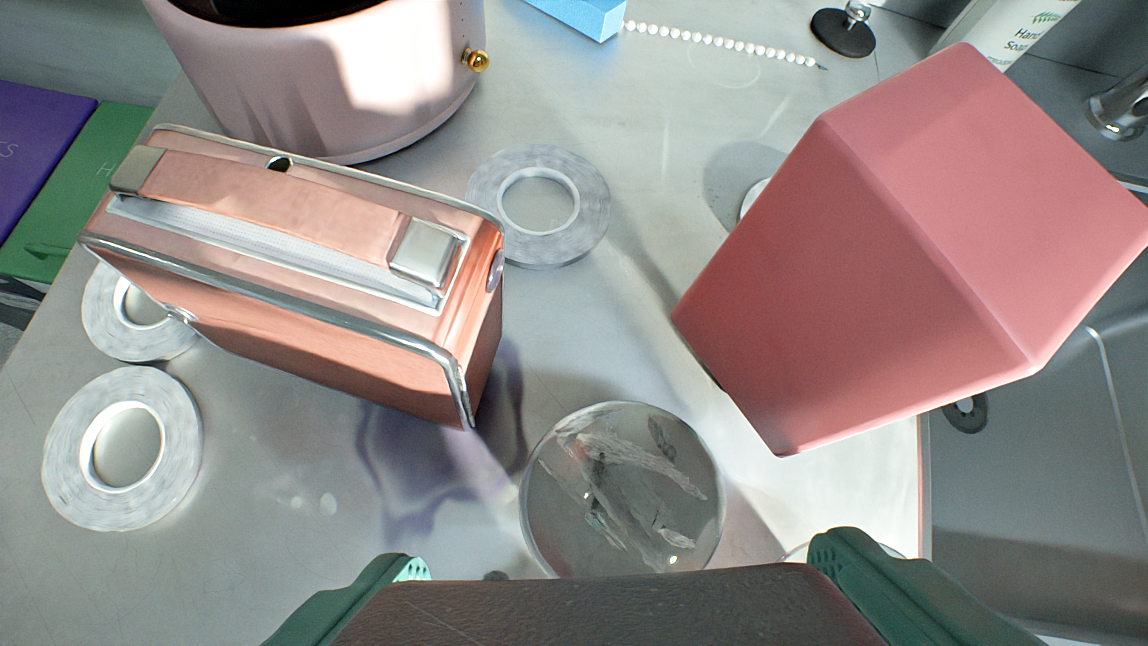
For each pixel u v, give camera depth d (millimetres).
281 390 262
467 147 325
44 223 614
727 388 222
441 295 163
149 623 217
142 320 265
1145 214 125
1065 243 117
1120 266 118
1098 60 432
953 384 124
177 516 235
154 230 158
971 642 65
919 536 274
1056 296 110
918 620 74
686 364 291
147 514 227
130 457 241
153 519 228
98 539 226
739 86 370
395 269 153
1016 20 341
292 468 250
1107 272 116
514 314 291
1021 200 119
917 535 272
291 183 153
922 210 112
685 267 312
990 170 121
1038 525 502
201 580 226
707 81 368
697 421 281
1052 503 512
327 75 235
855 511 273
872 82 394
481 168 312
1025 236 115
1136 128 405
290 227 149
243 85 234
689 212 326
